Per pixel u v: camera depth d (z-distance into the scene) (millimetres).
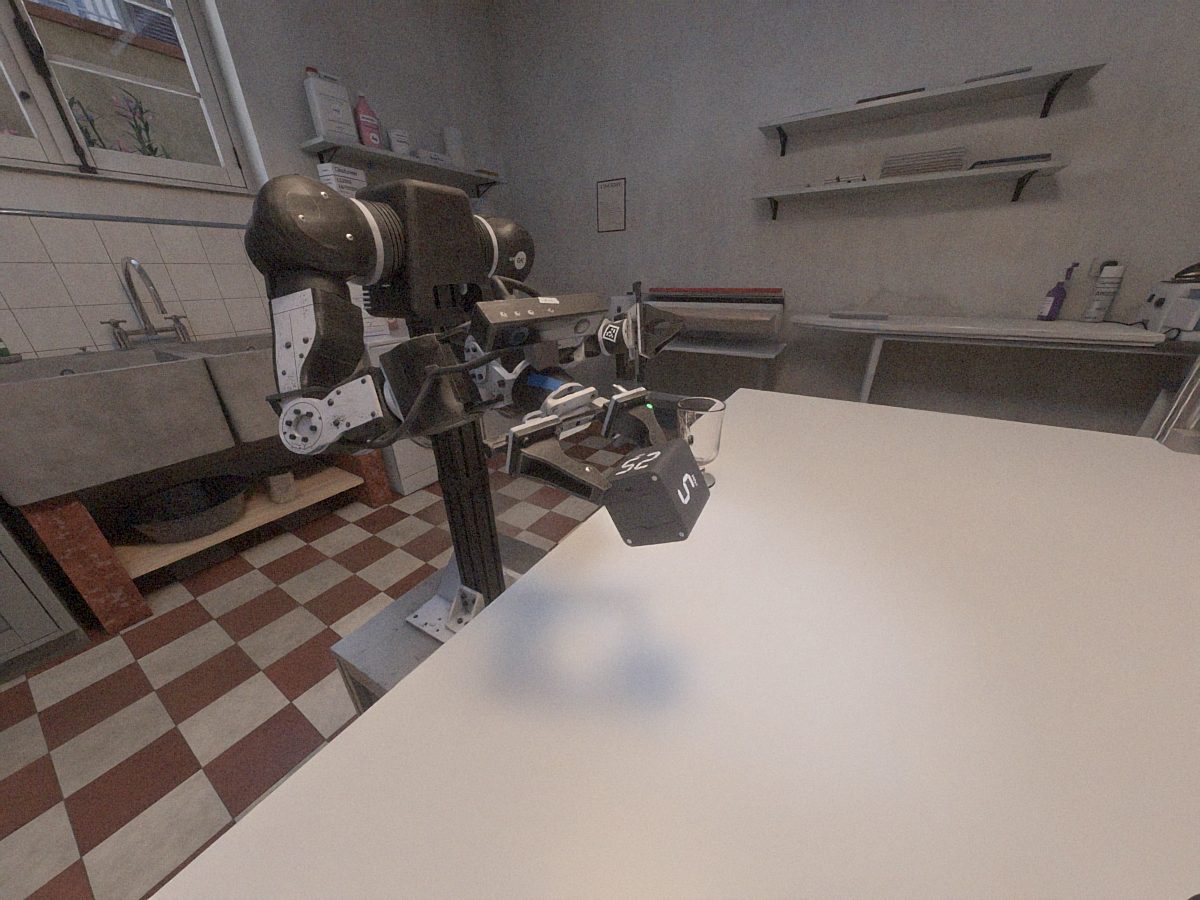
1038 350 1927
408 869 248
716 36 2146
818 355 2425
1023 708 332
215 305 1874
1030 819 265
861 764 296
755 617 423
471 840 260
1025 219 1803
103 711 1158
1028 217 1796
